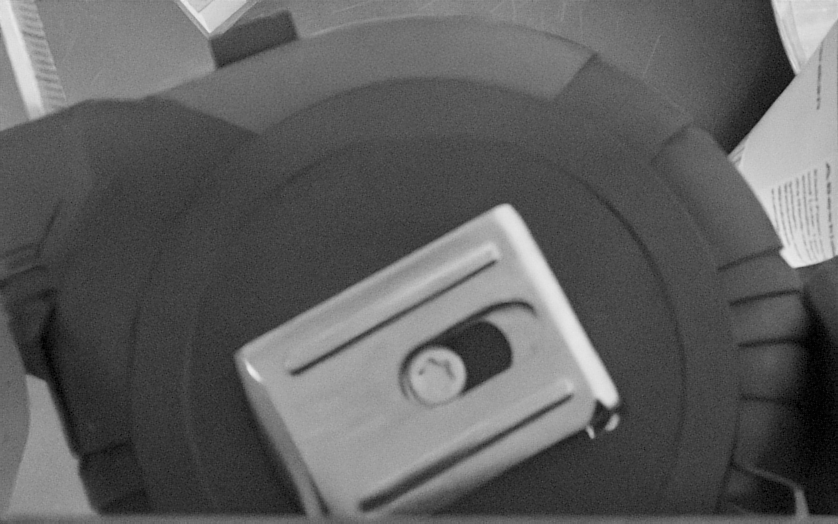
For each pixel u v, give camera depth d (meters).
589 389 0.138
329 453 0.137
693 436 0.142
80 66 0.353
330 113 0.146
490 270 0.140
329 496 0.137
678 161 0.147
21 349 0.143
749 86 0.352
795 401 0.145
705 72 0.352
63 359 0.144
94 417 0.143
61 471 0.340
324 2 0.355
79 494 0.339
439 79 0.148
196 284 0.143
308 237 0.145
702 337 0.143
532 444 0.138
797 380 0.145
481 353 0.143
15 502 0.339
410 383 0.140
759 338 0.144
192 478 0.140
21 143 0.145
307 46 0.149
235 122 0.147
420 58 0.148
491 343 0.143
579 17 0.354
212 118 0.146
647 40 0.353
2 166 0.145
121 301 0.143
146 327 0.142
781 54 0.353
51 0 0.355
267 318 0.143
